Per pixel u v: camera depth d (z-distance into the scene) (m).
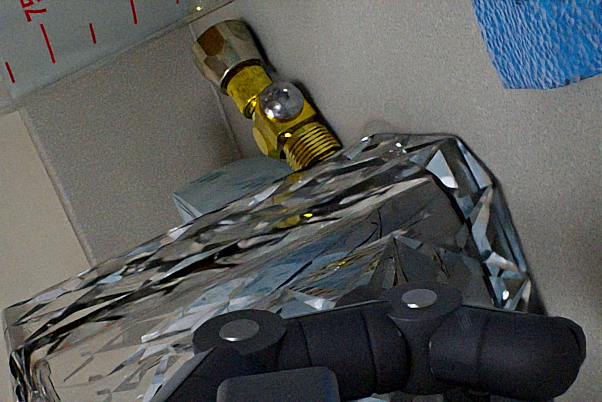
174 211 0.568
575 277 0.278
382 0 0.311
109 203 0.552
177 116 0.553
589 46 0.214
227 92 0.441
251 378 0.120
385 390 0.188
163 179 0.560
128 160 0.550
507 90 0.266
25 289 0.567
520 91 0.260
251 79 0.431
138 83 0.540
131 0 0.307
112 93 0.536
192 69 0.549
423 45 0.299
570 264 0.277
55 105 0.526
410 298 0.190
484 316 0.182
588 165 0.246
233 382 0.120
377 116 0.357
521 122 0.267
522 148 0.272
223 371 0.173
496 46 0.249
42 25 0.295
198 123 0.559
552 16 0.219
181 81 0.549
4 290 0.562
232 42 0.435
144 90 0.542
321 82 0.395
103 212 0.552
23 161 0.547
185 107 0.554
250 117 0.441
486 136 0.288
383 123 0.355
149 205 0.561
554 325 0.177
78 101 0.531
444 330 0.183
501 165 0.288
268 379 0.120
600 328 0.277
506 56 0.247
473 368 0.180
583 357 0.183
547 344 0.175
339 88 0.380
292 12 0.390
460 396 0.195
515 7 0.231
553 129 0.254
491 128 0.283
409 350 0.186
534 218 0.284
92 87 0.531
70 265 0.573
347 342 0.183
